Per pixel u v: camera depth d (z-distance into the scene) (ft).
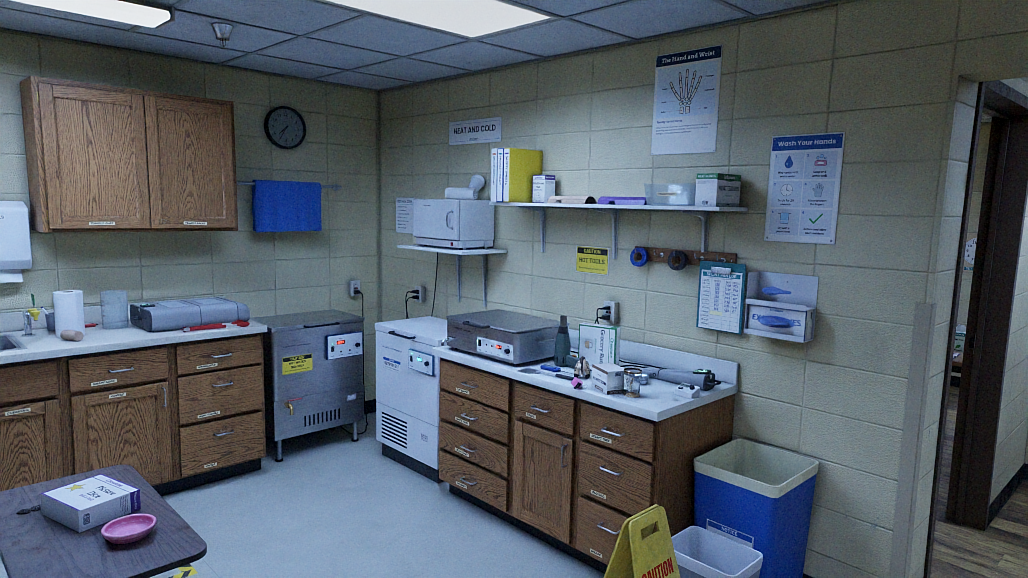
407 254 15.878
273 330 13.268
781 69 9.125
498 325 10.955
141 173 11.901
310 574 9.718
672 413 8.745
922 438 8.373
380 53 12.077
